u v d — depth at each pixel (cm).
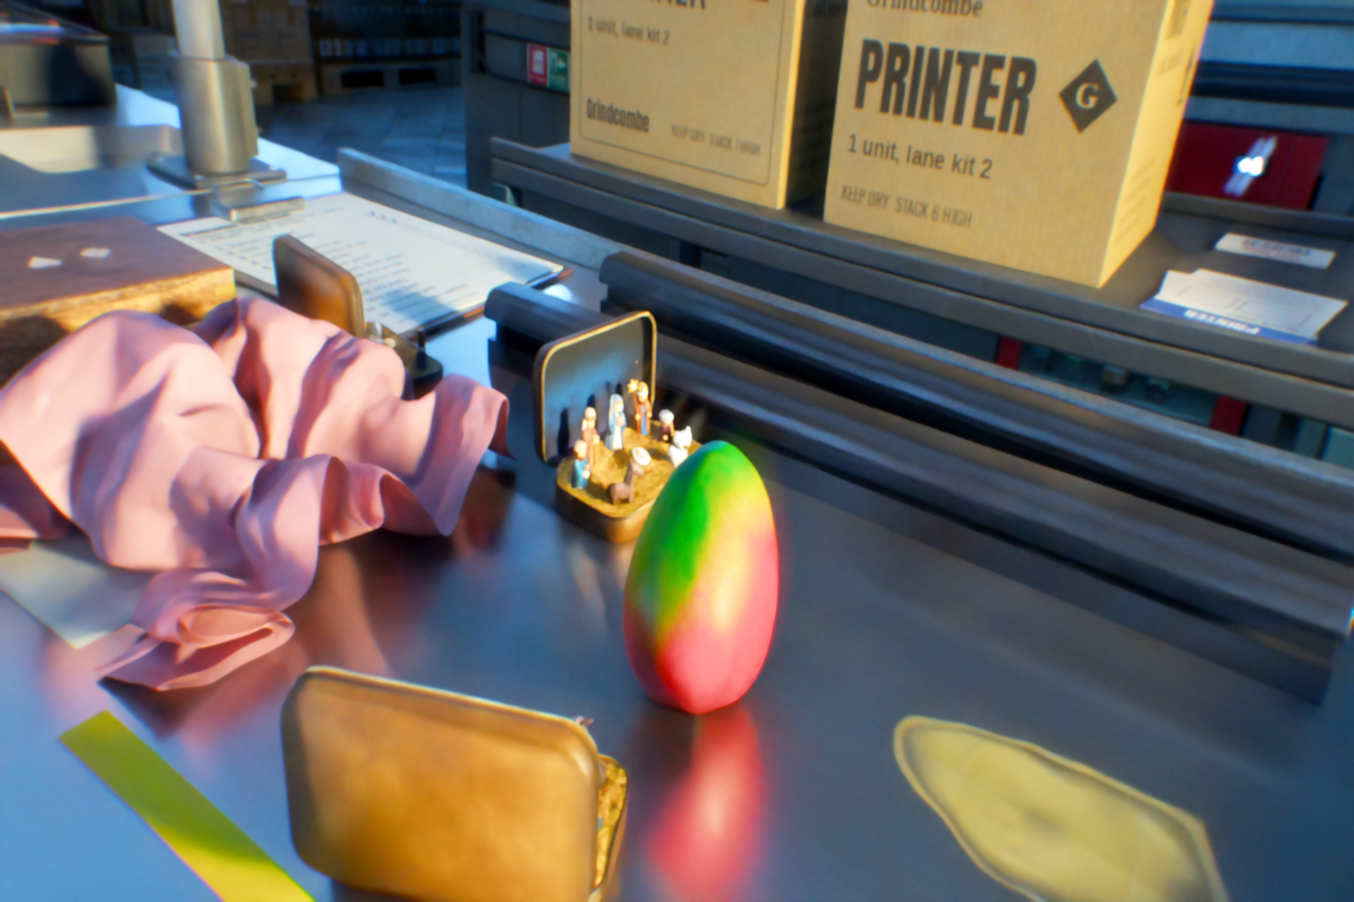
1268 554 44.7
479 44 396.7
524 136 394.9
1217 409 263.2
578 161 109.4
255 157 109.0
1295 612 43.3
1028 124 82.0
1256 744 41.4
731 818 34.8
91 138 111.5
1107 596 47.5
